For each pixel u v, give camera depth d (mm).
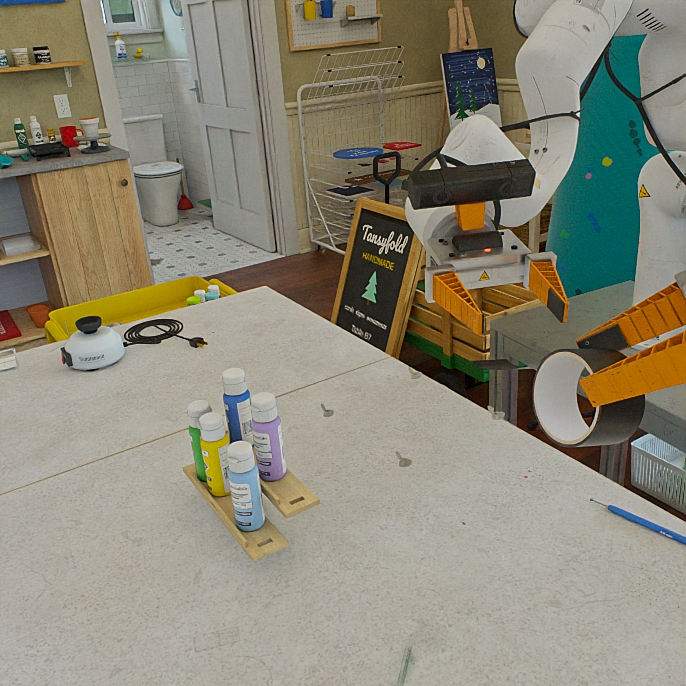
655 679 639
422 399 1124
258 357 1311
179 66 5687
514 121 4749
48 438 1103
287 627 724
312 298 3987
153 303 1955
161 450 1046
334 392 1166
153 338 1423
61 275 3477
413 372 1109
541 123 886
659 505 2169
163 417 1134
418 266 2681
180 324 1487
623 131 1971
